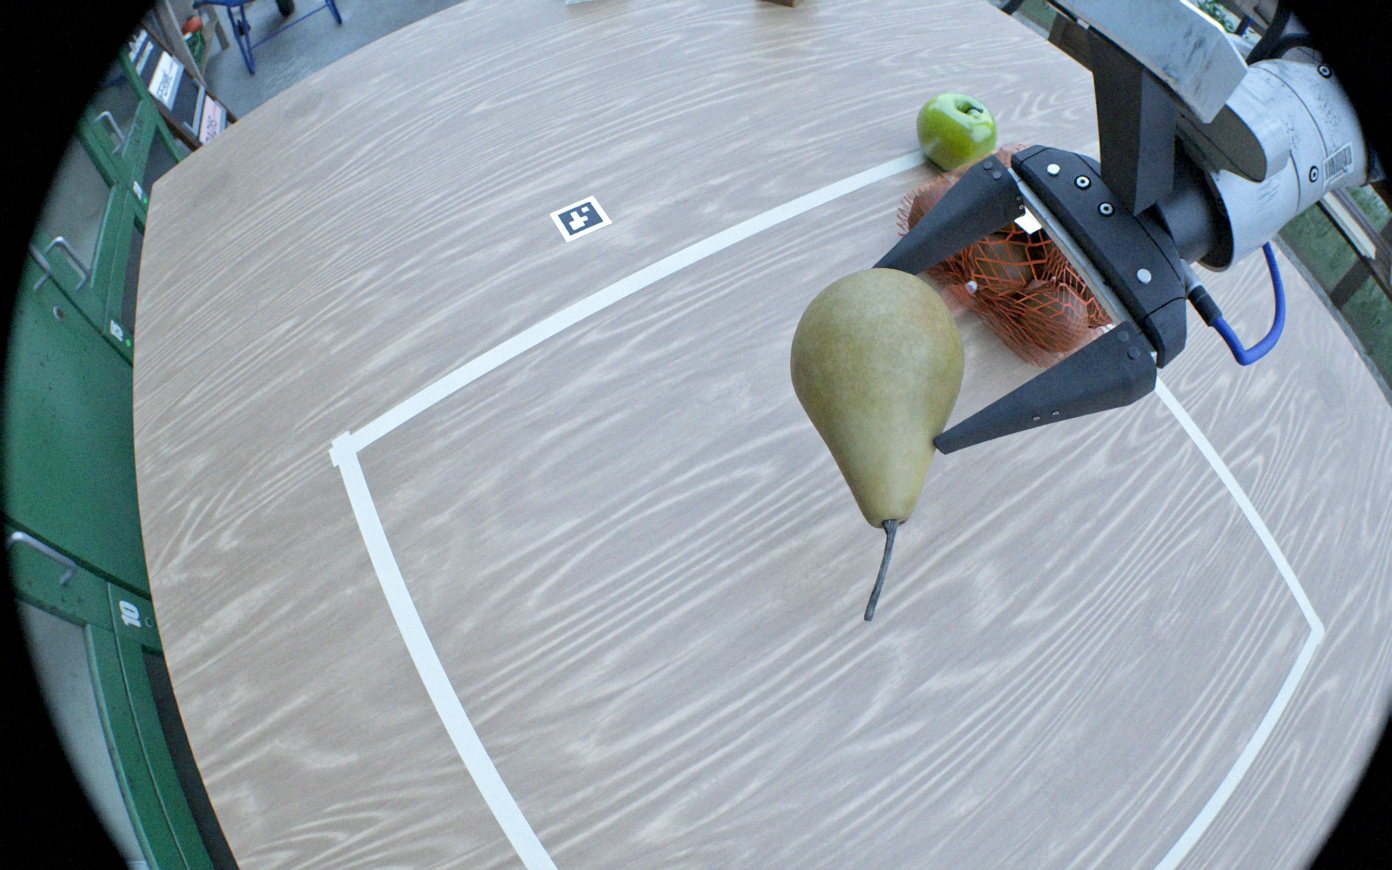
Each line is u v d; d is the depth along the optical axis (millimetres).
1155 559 390
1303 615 363
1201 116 116
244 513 392
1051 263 411
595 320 464
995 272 437
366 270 490
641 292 476
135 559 511
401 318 466
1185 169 185
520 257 492
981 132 492
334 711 338
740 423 430
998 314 476
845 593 382
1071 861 302
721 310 469
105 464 509
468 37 669
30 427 362
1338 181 161
